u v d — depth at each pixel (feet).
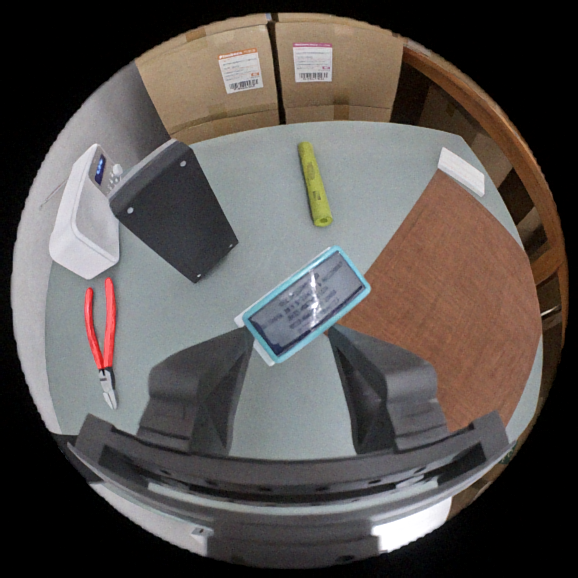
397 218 0.818
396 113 3.203
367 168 0.895
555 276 1.032
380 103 1.802
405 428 0.190
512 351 0.626
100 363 0.692
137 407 0.670
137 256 0.841
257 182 0.898
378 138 0.956
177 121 1.771
